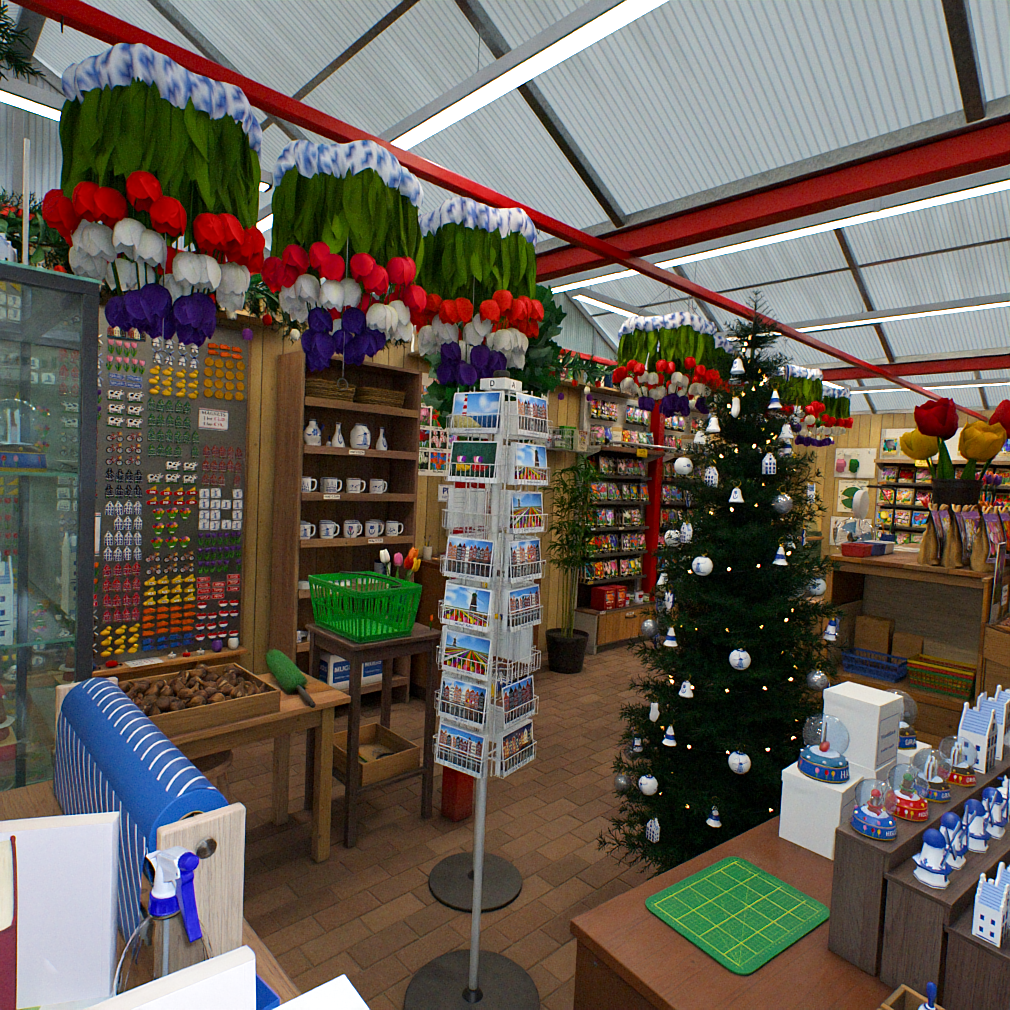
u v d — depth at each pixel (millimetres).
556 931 2110
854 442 7943
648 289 5049
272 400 3708
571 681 4720
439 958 1951
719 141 2010
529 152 2330
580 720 3965
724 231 2208
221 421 3502
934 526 3000
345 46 2210
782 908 1221
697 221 2240
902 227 3729
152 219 1200
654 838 1955
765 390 1968
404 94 2303
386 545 4279
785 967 1076
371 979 1875
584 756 3452
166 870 620
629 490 5992
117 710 967
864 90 1717
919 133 1733
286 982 720
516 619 1659
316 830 2416
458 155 2473
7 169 2861
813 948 1124
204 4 2271
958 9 1447
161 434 3294
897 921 1037
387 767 2641
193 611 3470
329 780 2424
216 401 3480
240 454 3577
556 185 2426
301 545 3548
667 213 2292
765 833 1491
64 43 2731
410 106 2342
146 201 1231
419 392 4033
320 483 3846
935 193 2420
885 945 1051
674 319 3447
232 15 2269
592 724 3909
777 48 1703
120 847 777
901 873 1051
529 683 1755
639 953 1093
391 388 4226
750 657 2037
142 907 721
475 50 2039
